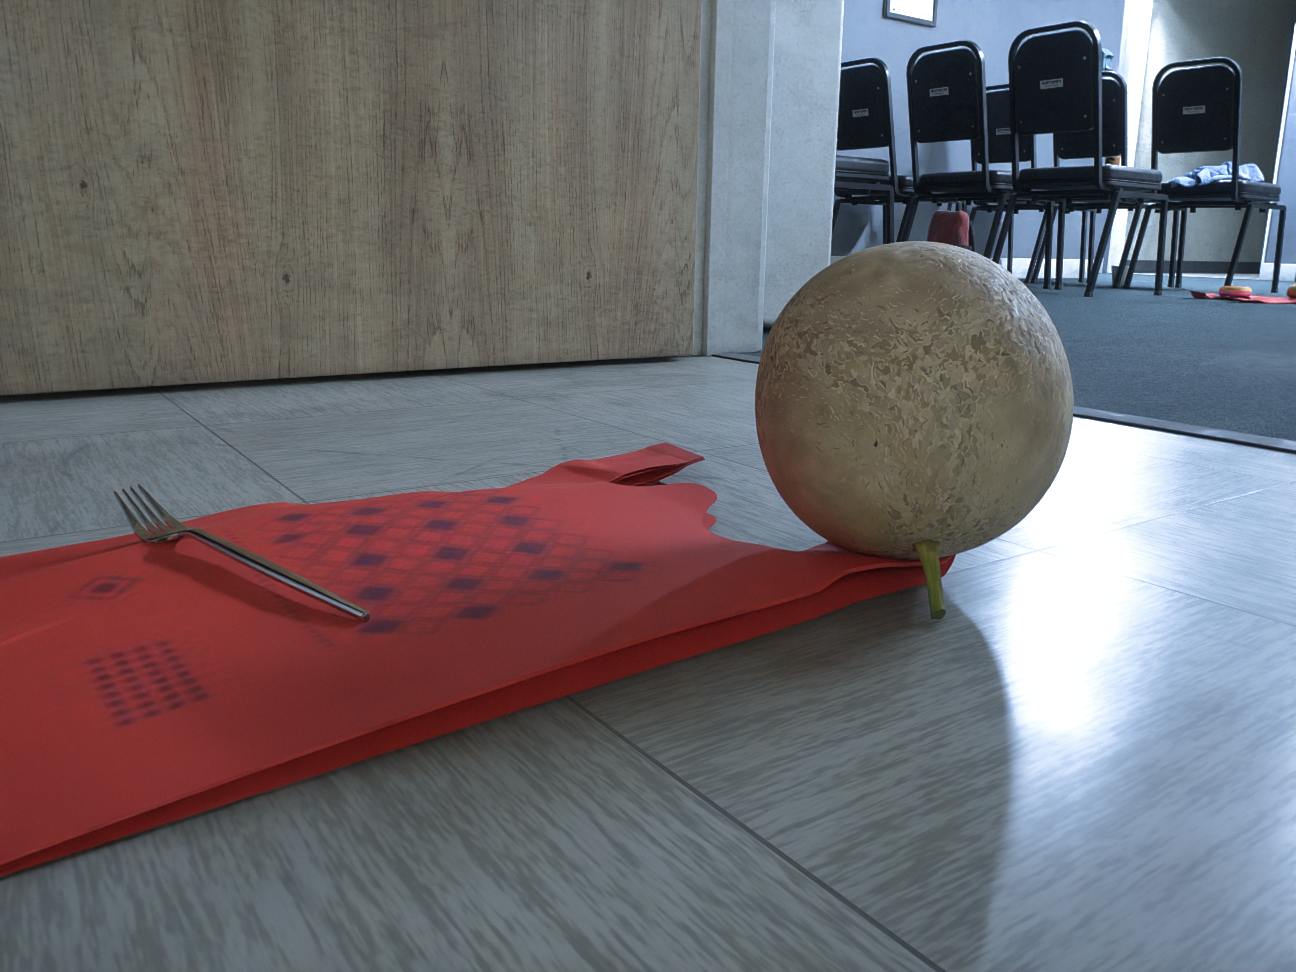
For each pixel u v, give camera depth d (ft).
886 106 13.540
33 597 1.367
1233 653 1.330
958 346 1.341
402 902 0.805
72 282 3.161
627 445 2.632
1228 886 0.837
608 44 3.982
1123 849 0.890
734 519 1.945
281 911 0.790
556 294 4.097
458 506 1.767
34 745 1.005
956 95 12.504
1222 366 4.720
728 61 4.434
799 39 5.557
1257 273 28.567
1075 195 12.786
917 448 1.349
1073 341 5.849
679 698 1.178
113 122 3.126
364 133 3.550
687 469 2.366
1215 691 1.214
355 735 1.003
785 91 5.578
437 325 3.851
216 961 0.733
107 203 3.166
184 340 3.377
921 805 0.958
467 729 1.094
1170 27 23.673
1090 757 1.052
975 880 0.844
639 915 0.795
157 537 1.560
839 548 1.682
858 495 1.412
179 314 3.351
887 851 0.884
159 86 3.173
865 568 1.481
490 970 0.731
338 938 0.761
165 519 1.612
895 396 1.345
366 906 0.799
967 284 1.388
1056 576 1.636
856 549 1.544
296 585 1.366
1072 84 11.253
